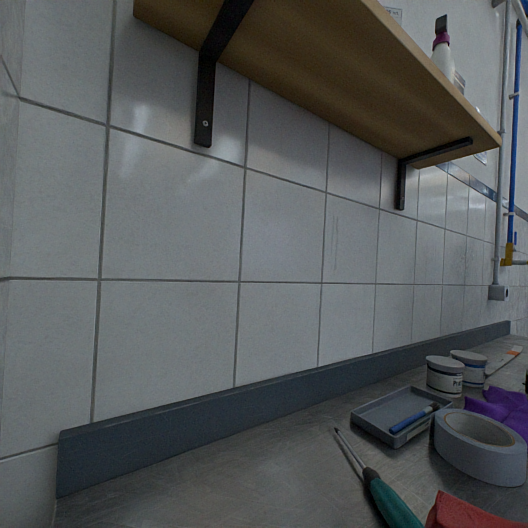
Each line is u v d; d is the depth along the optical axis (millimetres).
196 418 380
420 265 809
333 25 334
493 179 1188
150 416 344
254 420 439
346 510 294
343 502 304
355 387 596
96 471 310
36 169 290
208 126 386
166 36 366
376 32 341
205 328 409
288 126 495
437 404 543
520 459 341
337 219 582
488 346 1056
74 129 309
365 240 643
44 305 297
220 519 276
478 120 524
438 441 399
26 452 293
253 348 462
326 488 322
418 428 439
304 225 525
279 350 496
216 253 417
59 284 304
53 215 300
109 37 327
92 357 325
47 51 293
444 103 472
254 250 458
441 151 628
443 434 388
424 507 303
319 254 551
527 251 1584
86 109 315
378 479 314
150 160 358
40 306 295
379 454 388
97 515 274
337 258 585
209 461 357
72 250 311
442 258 898
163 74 364
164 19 337
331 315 578
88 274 320
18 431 287
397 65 392
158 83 361
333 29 339
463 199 992
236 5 303
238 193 437
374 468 360
